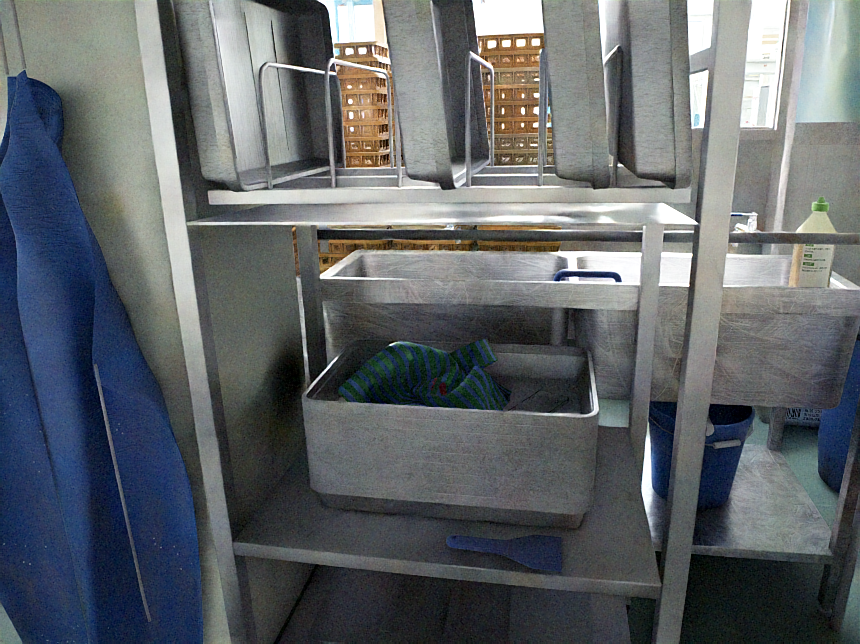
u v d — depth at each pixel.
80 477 1.117
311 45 1.445
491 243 3.080
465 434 1.174
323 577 1.640
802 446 2.560
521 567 1.125
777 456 2.115
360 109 3.016
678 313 1.597
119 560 1.252
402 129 0.952
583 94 0.881
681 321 1.603
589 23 0.842
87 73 1.026
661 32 0.841
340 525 1.257
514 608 1.454
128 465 1.227
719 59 0.817
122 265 1.121
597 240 1.491
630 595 1.085
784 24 3.218
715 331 0.924
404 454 1.211
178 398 1.184
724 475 1.806
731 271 2.021
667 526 1.046
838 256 3.602
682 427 0.977
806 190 3.530
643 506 1.286
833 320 1.531
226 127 0.979
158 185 1.062
